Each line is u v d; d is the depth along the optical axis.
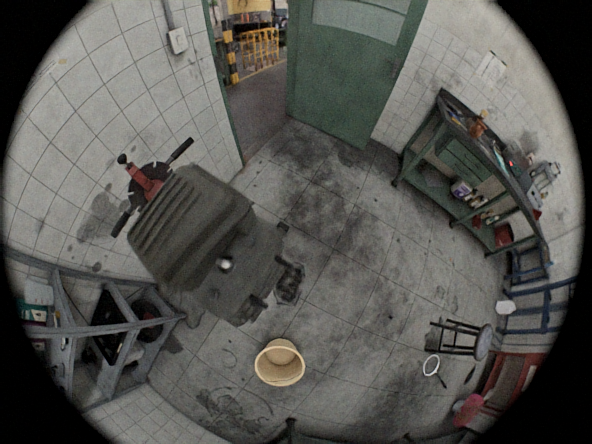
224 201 0.134
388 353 0.901
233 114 1.899
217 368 0.829
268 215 1.348
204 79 0.654
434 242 1.294
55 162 0.179
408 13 0.392
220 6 1.005
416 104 1.139
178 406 0.579
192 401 0.641
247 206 0.156
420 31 0.555
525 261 0.853
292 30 0.928
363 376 0.828
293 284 1.140
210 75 0.667
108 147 0.400
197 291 0.173
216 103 0.840
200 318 0.988
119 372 0.335
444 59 0.620
